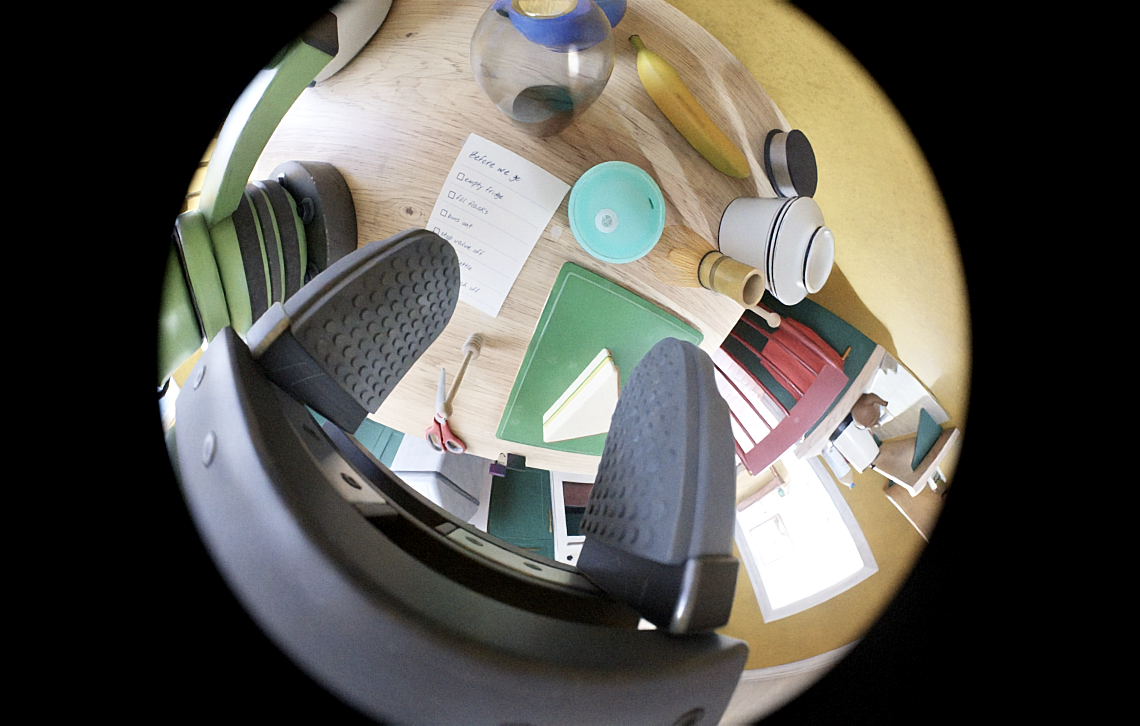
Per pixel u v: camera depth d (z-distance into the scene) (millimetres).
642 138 133
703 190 159
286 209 59
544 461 393
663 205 152
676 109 99
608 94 108
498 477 1313
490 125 119
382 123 90
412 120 99
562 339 237
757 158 129
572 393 261
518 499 1252
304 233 89
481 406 293
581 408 237
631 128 128
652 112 117
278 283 74
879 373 241
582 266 201
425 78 75
